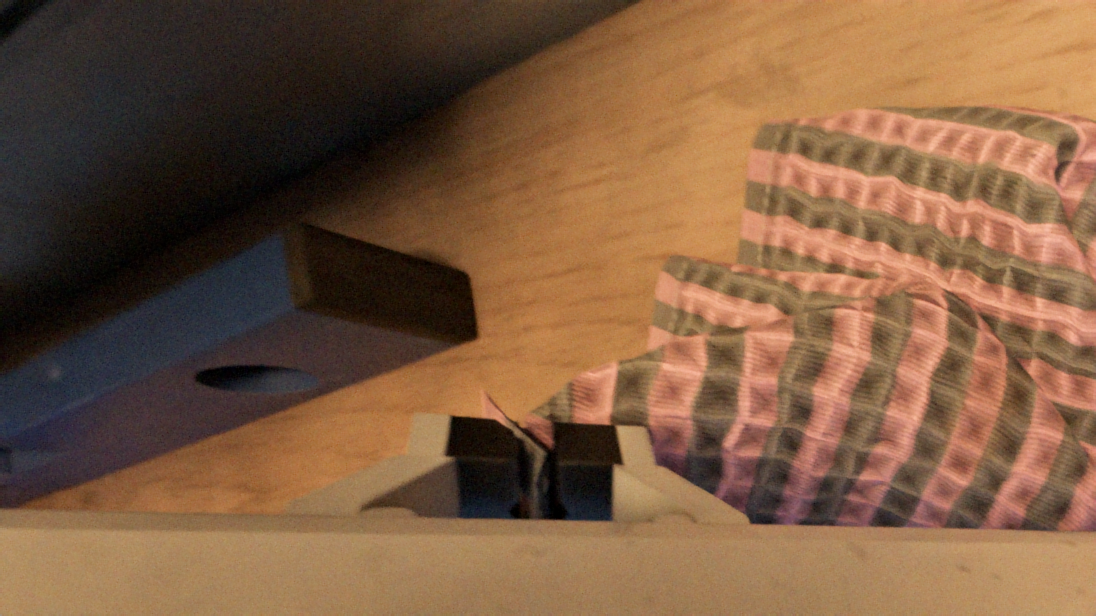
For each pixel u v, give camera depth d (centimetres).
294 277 23.7
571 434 14.0
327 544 8.9
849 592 10.4
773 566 10.4
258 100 27.8
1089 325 18.3
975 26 20.5
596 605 9.1
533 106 26.5
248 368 30.3
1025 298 18.6
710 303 22.9
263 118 28.7
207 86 26.8
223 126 28.9
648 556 10.0
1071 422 19.4
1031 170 17.4
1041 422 17.4
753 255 23.1
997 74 20.4
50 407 29.8
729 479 17.3
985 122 18.8
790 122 21.6
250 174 31.9
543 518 13.9
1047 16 19.8
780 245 22.6
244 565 8.4
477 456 12.7
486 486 13.0
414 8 24.6
